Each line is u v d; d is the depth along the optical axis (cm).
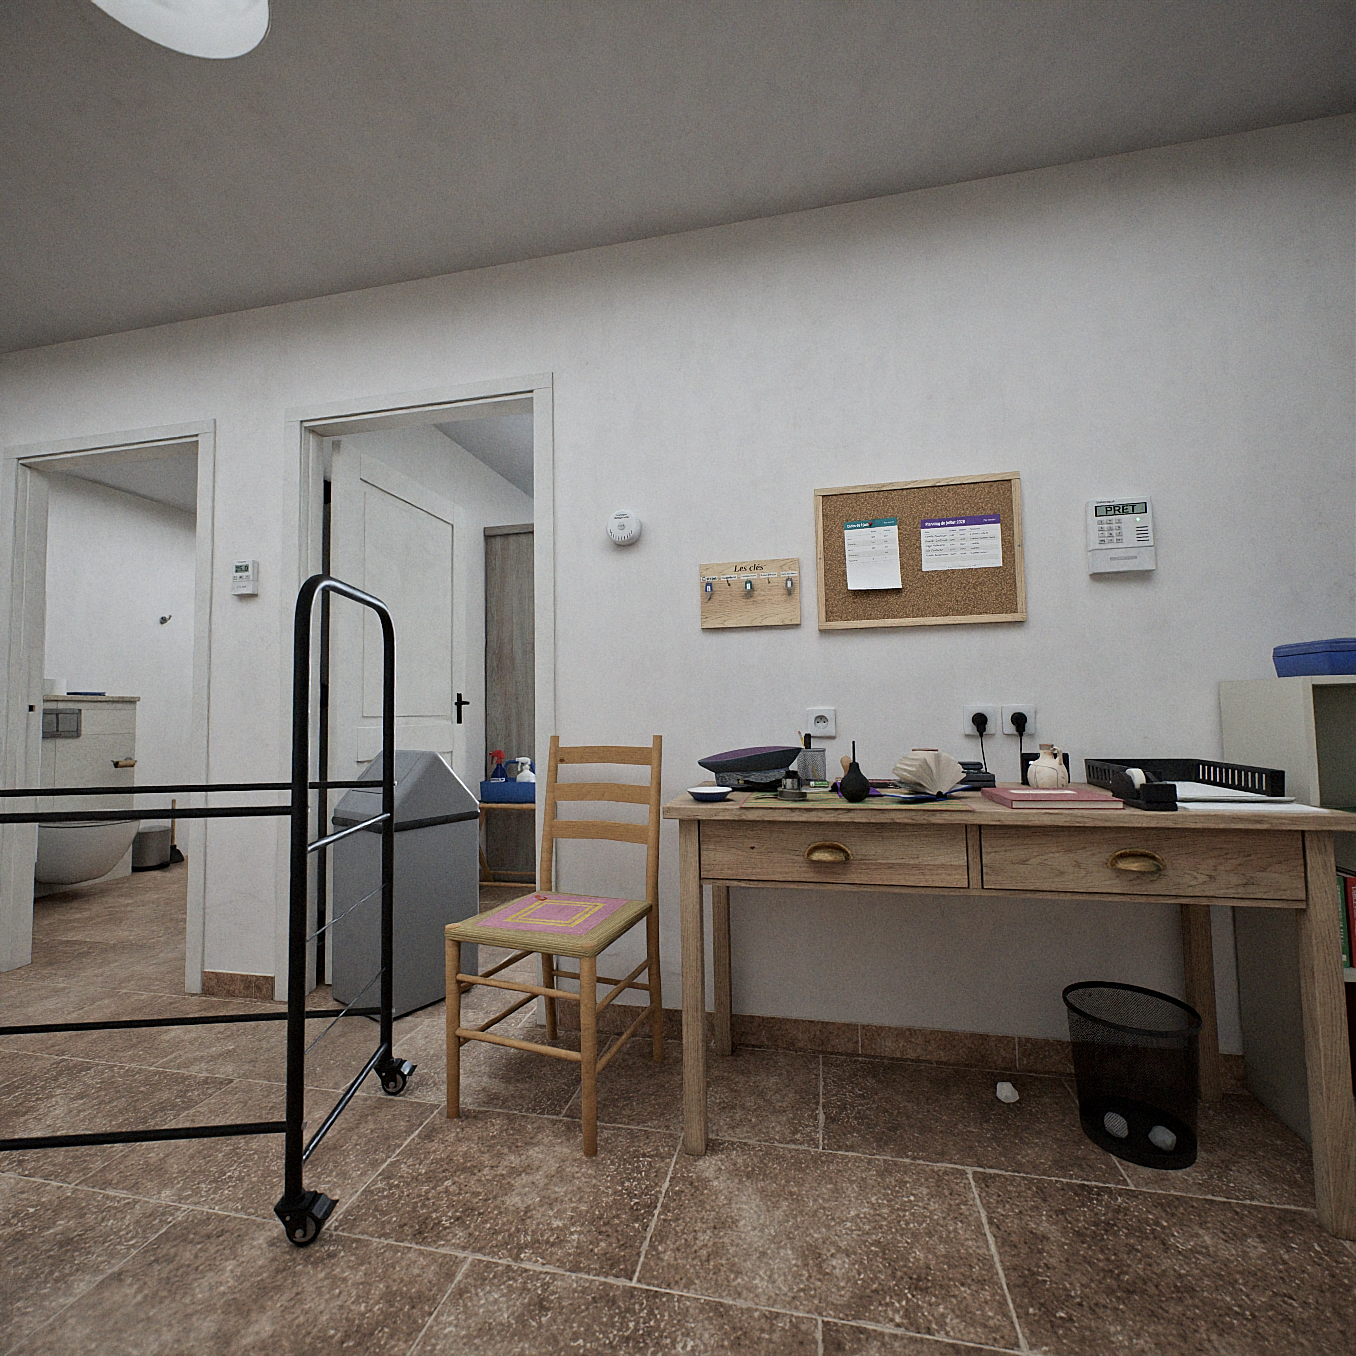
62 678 398.7
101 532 423.0
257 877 231.3
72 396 261.9
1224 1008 167.0
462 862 230.5
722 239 206.8
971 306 189.5
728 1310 106.0
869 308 195.8
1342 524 167.1
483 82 159.1
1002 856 133.3
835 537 192.7
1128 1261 113.9
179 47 118.5
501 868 383.1
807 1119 155.0
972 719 182.6
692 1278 112.1
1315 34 151.2
